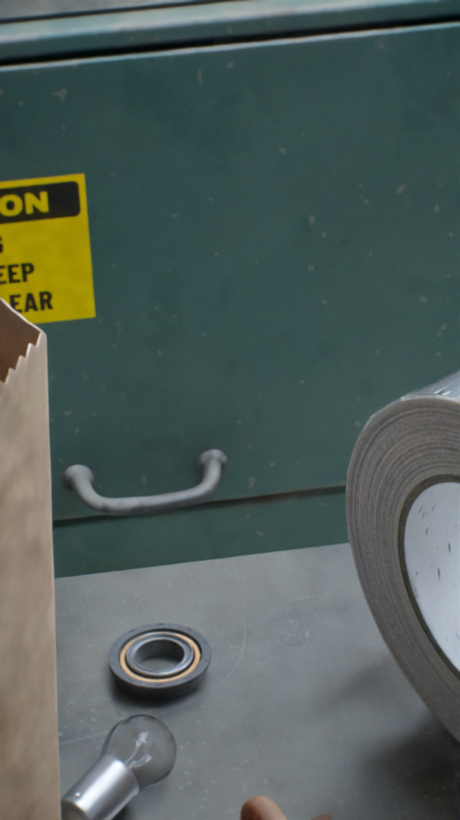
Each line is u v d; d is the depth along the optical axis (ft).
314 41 4.612
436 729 2.466
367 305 4.952
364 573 2.456
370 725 2.476
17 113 4.596
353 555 2.459
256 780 2.410
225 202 4.770
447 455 2.253
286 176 4.760
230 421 5.053
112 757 2.357
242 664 2.570
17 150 4.638
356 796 2.384
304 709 2.502
